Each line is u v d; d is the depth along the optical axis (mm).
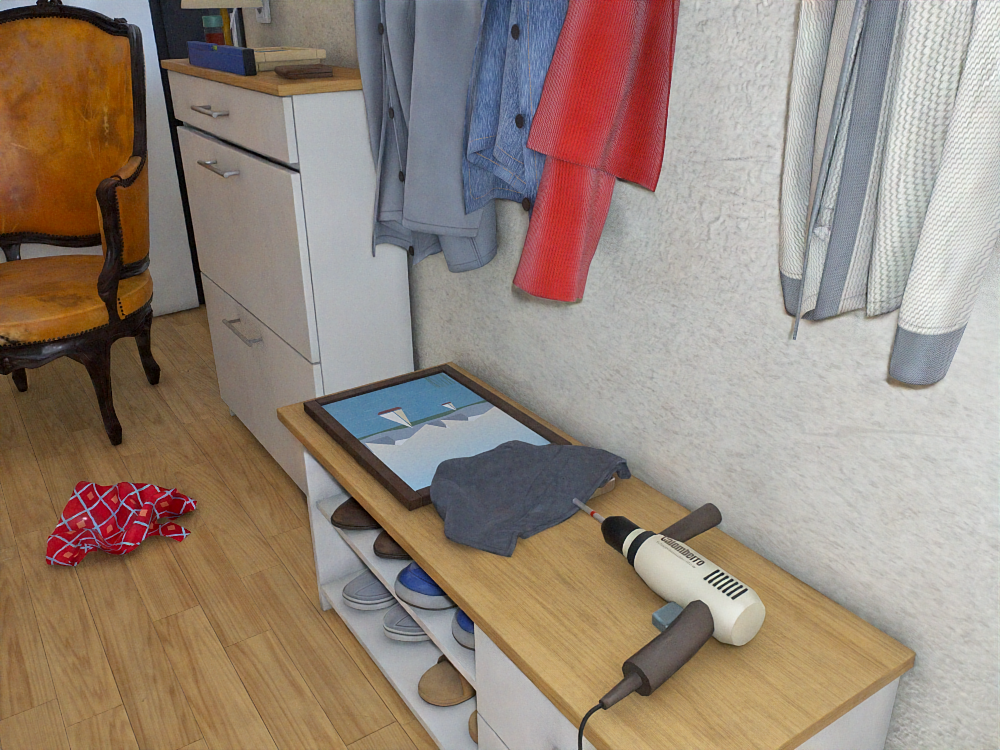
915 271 727
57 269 2460
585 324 1365
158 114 3114
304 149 1605
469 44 1335
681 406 1222
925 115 707
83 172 2574
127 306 2340
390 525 1219
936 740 994
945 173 686
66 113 2541
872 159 745
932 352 753
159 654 1641
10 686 1571
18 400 2682
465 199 1210
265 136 1673
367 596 1634
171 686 1565
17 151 2543
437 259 1726
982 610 905
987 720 932
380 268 1779
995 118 662
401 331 1859
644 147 1027
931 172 723
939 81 696
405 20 1323
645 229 1196
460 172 1371
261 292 1942
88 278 2395
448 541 1178
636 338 1269
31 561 1918
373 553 1490
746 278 1065
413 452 1380
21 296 2256
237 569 1880
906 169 723
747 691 920
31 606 1776
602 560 1134
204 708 1516
